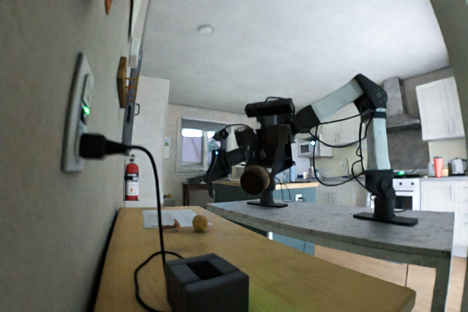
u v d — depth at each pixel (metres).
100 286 0.225
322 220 0.624
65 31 0.121
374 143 0.567
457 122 1.919
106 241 0.439
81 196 0.223
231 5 1.625
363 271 1.753
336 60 2.481
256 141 0.824
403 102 2.687
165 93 2.079
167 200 4.020
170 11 1.657
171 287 0.194
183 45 2.223
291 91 3.628
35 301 0.083
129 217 0.655
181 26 1.884
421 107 2.322
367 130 0.599
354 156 3.580
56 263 0.125
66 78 0.143
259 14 1.740
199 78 3.123
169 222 0.633
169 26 1.868
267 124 0.529
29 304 0.077
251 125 5.210
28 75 0.084
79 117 0.176
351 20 1.708
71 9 0.121
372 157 0.572
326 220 0.620
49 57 0.105
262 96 3.915
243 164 2.752
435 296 0.272
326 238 0.493
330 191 3.326
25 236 0.085
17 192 0.080
